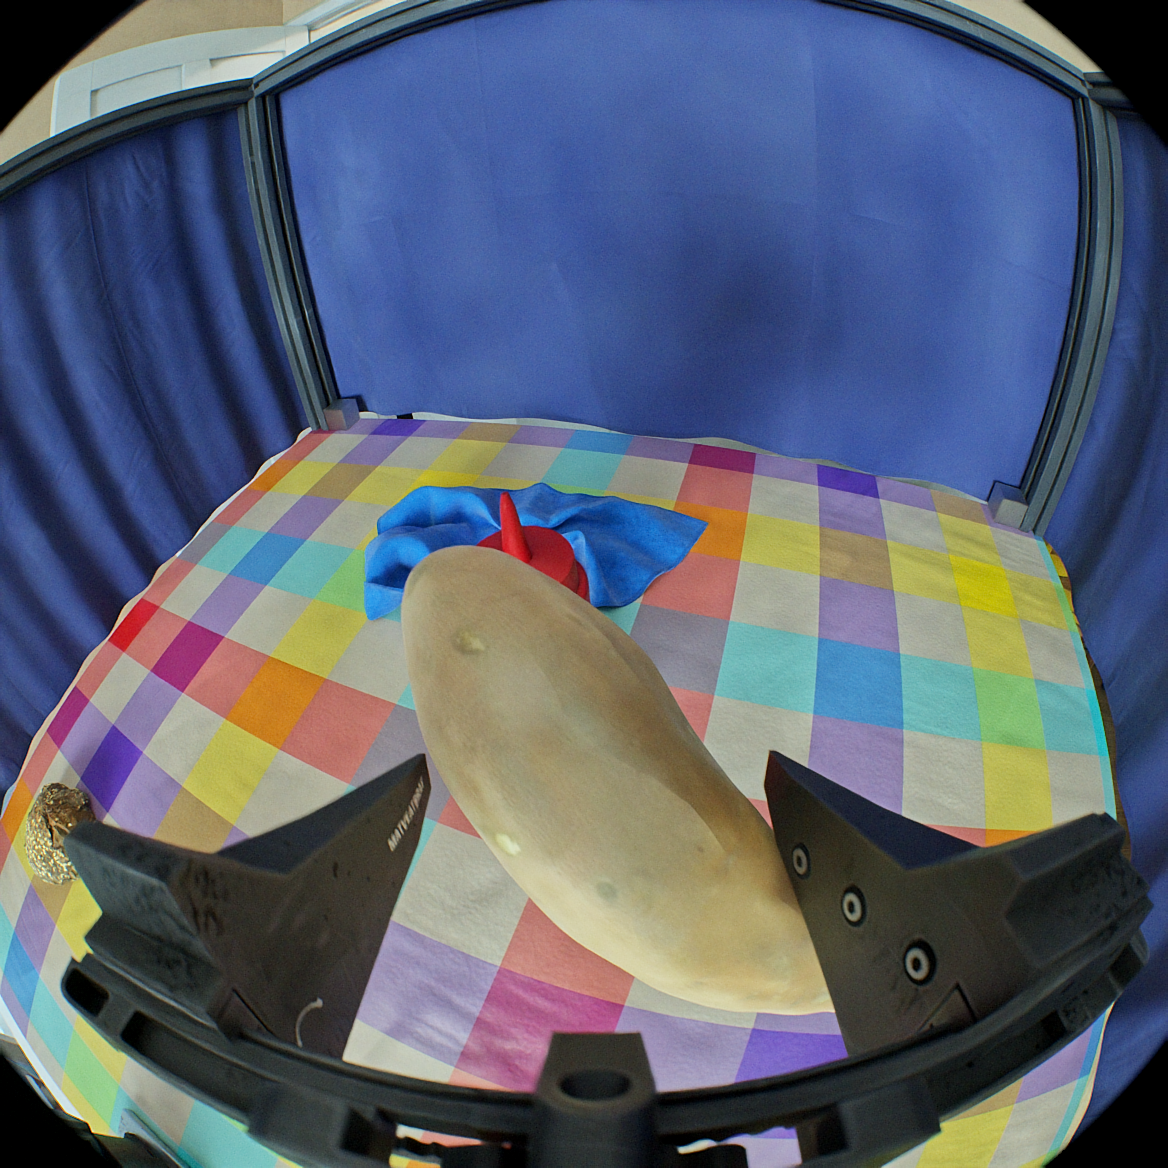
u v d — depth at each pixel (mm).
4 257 173
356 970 78
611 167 417
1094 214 200
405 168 465
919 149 288
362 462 652
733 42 278
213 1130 127
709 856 95
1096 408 336
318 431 743
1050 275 304
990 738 314
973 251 344
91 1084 101
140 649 443
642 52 309
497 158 444
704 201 426
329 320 658
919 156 294
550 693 103
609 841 95
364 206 516
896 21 177
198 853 57
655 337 545
